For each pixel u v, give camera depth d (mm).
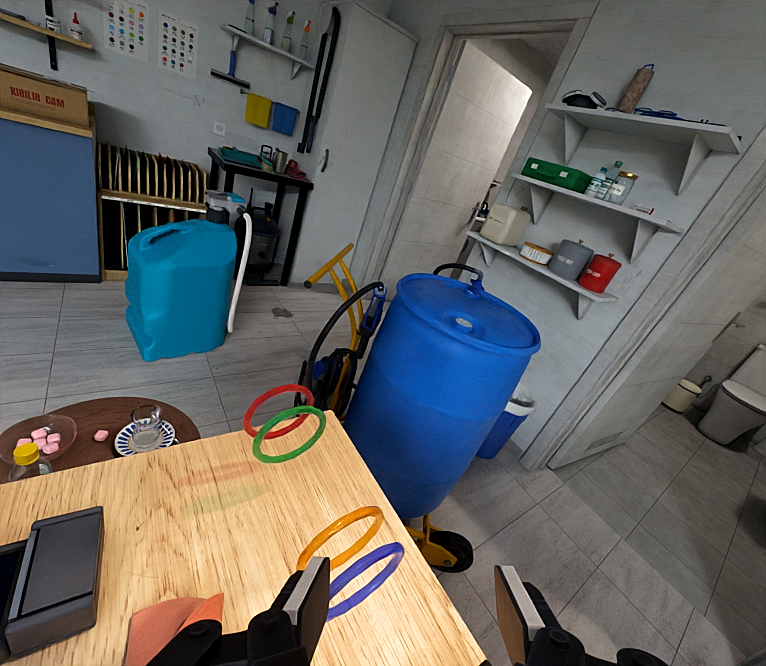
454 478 1215
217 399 1629
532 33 1872
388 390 1096
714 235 1276
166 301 1591
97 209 2044
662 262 1391
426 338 987
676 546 1719
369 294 3145
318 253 2920
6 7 1731
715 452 2696
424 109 2461
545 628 99
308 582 123
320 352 2220
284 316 2467
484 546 1398
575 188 1474
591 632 1237
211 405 1588
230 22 2210
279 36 2384
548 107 1490
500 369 979
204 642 94
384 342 1123
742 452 2840
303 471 432
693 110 1307
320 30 2263
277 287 2829
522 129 4098
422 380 1015
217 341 1903
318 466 445
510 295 1926
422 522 1406
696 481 2269
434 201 2932
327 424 512
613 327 1533
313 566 134
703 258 1353
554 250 1729
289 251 2734
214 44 2226
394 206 2779
